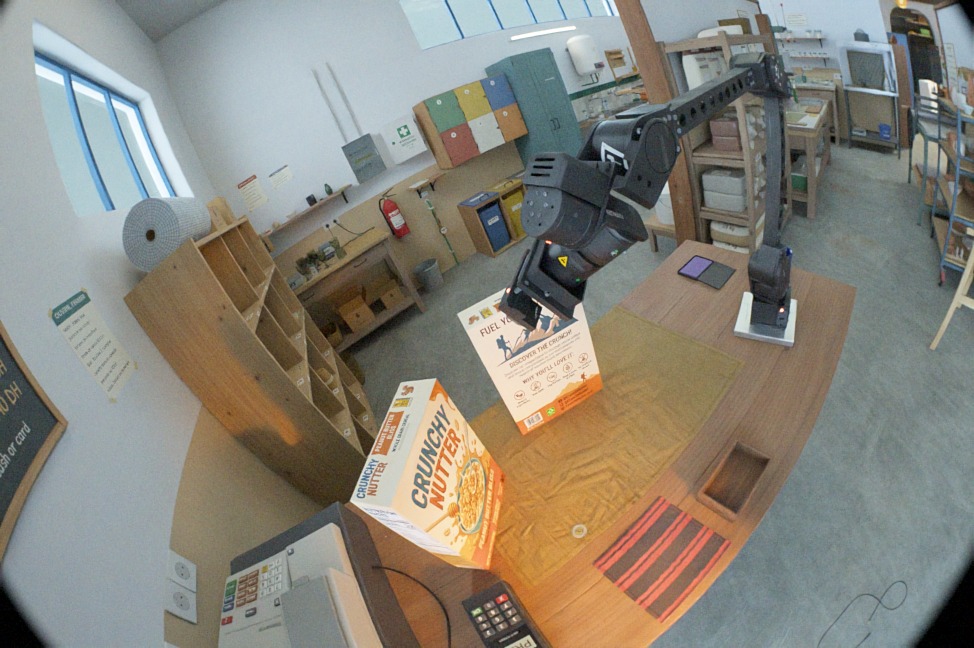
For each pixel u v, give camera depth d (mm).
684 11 1505
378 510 341
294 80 2544
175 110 1968
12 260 240
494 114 3258
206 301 899
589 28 3839
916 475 411
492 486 563
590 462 582
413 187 3278
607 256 315
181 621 267
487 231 3613
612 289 2466
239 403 1030
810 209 1981
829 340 490
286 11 2222
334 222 3133
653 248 2611
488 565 469
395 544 563
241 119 2419
